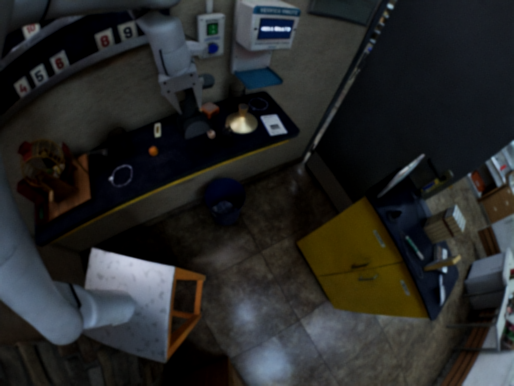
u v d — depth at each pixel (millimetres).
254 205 1652
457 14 267
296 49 697
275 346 1205
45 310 128
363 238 799
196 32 456
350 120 1184
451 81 494
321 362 1170
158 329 440
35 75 236
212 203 1515
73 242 1004
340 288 1133
